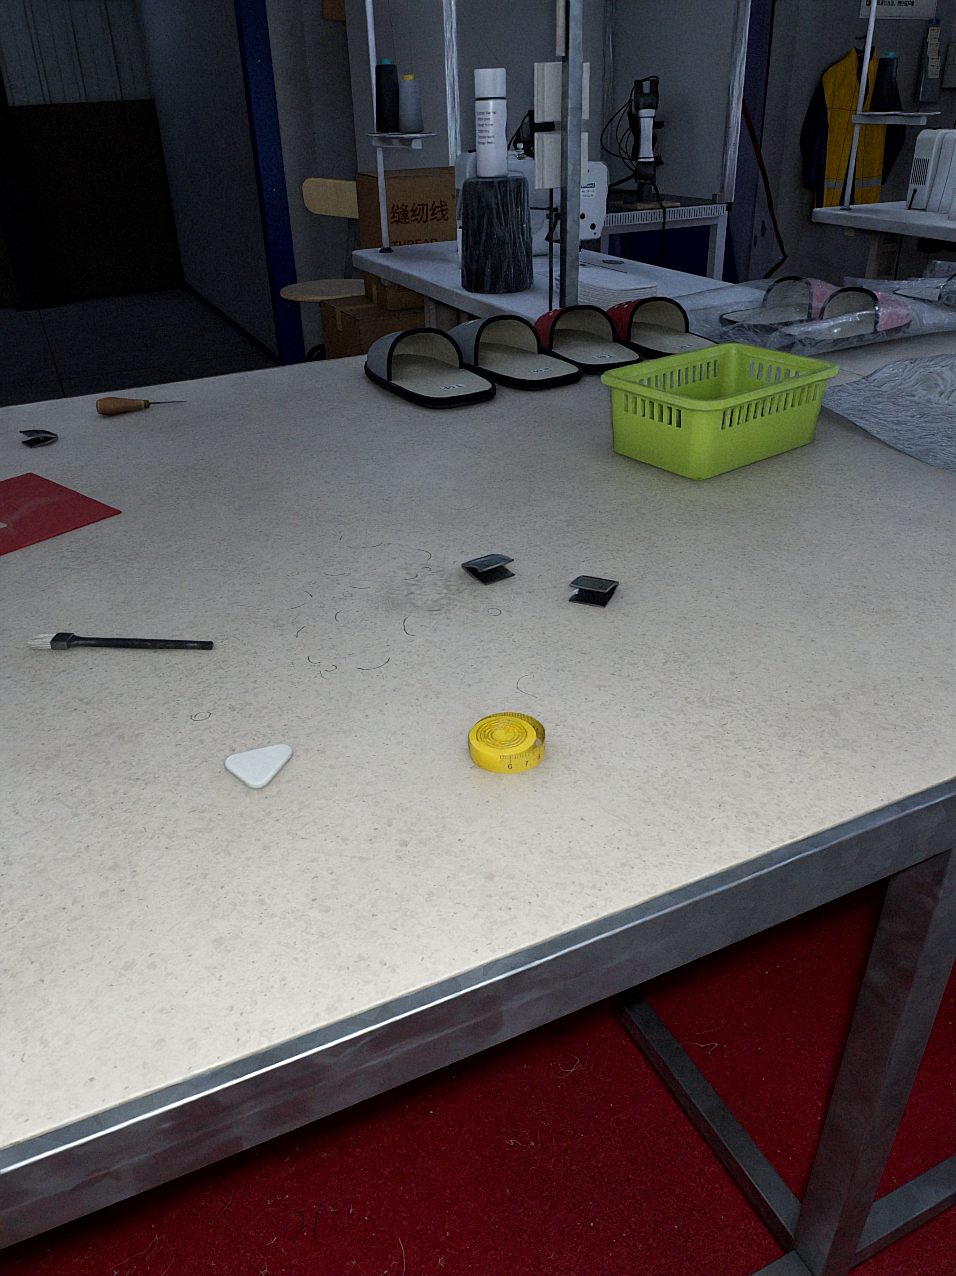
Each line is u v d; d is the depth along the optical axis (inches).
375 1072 17.63
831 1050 50.25
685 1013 52.65
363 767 23.67
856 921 57.98
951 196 120.67
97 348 202.91
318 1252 42.15
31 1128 15.47
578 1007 19.46
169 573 33.76
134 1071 16.37
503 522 36.76
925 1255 41.08
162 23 210.96
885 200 221.33
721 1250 41.66
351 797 22.67
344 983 17.91
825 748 23.73
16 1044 16.90
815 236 217.54
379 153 99.10
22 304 245.51
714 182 158.31
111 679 27.65
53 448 46.65
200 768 23.83
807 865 20.73
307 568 33.74
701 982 54.44
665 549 34.18
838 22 195.87
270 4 152.32
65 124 237.05
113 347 203.15
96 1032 17.09
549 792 22.61
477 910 19.42
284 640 29.33
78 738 25.12
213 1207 44.03
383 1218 43.40
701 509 37.28
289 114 160.81
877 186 210.94
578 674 27.10
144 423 49.75
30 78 234.08
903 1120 46.63
